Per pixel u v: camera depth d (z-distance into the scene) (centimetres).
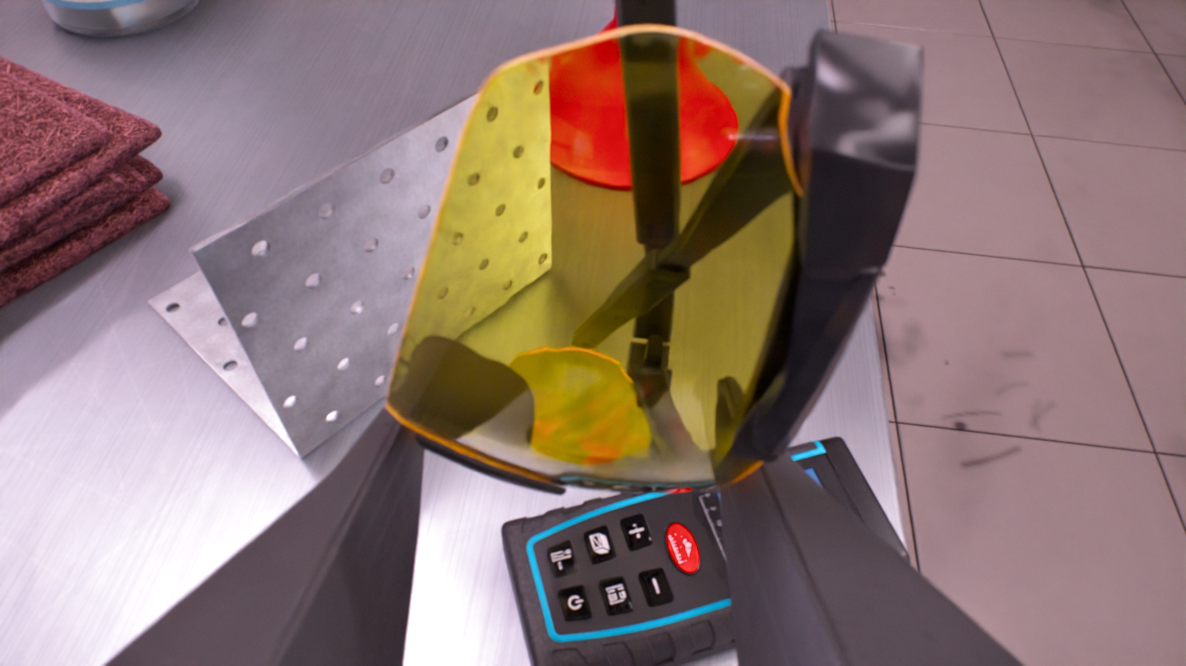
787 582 9.9
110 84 38.6
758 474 11.3
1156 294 157.7
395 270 24.1
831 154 6.7
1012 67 208.5
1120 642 113.0
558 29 43.6
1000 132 189.9
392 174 21.7
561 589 21.1
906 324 149.6
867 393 28.8
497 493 25.6
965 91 200.3
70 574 23.3
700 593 21.3
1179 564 121.1
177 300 29.9
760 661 11.4
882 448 27.3
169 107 37.6
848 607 8.9
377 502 11.4
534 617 20.6
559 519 22.4
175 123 36.9
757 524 11.3
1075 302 155.2
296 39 41.8
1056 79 205.8
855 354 29.9
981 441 133.6
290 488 25.4
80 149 29.9
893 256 161.1
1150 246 166.5
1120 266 162.2
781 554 10.2
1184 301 156.8
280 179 34.7
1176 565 120.9
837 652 8.4
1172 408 139.9
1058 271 160.5
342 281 22.5
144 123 31.7
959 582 117.6
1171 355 147.7
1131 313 154.0
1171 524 125.3
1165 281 160.1
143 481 25.3
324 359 23.8
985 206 172.3
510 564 21.7
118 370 28.0
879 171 6.8
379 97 38.9
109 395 27.3
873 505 23.2
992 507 125.8
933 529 122.9
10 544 23.8
